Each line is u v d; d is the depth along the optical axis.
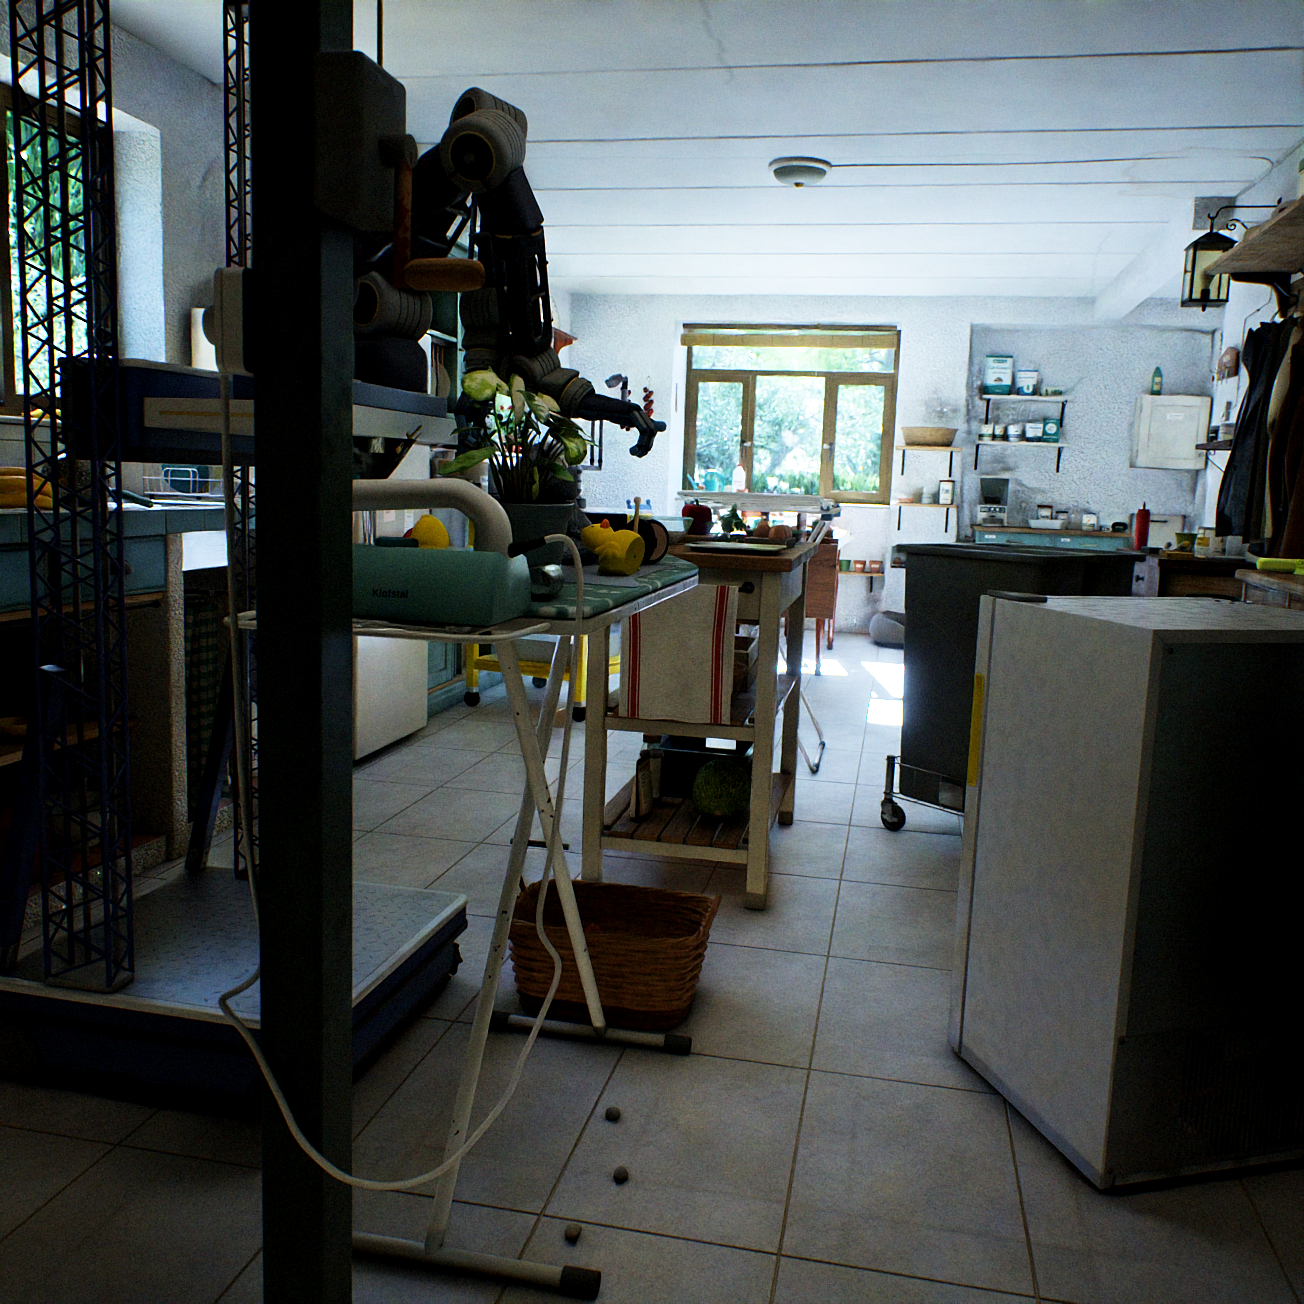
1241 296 4.625
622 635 2.661
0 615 2.331
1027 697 1.842
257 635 0.974
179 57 3.635
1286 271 3.910
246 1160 1.680
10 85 3.225
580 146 4.416
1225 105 3.710
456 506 1.105
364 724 3.886
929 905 2.820
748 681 3.071
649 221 5.679
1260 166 4.362
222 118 3.923
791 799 3.432
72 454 1.759
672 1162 1.714
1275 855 1.663
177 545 2.862
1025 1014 1.846
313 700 0.971
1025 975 1.846
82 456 1.772
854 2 3.030
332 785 1.001
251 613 1.173
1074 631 1.721
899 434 7.672
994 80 3.564
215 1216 1.552
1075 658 1.719
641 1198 1.626
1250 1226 1.615
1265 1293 1.479
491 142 1.530
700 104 3.895
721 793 2.825
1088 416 7.642
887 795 3.423
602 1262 1.490
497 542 1.095
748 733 2.701
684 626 2.626
